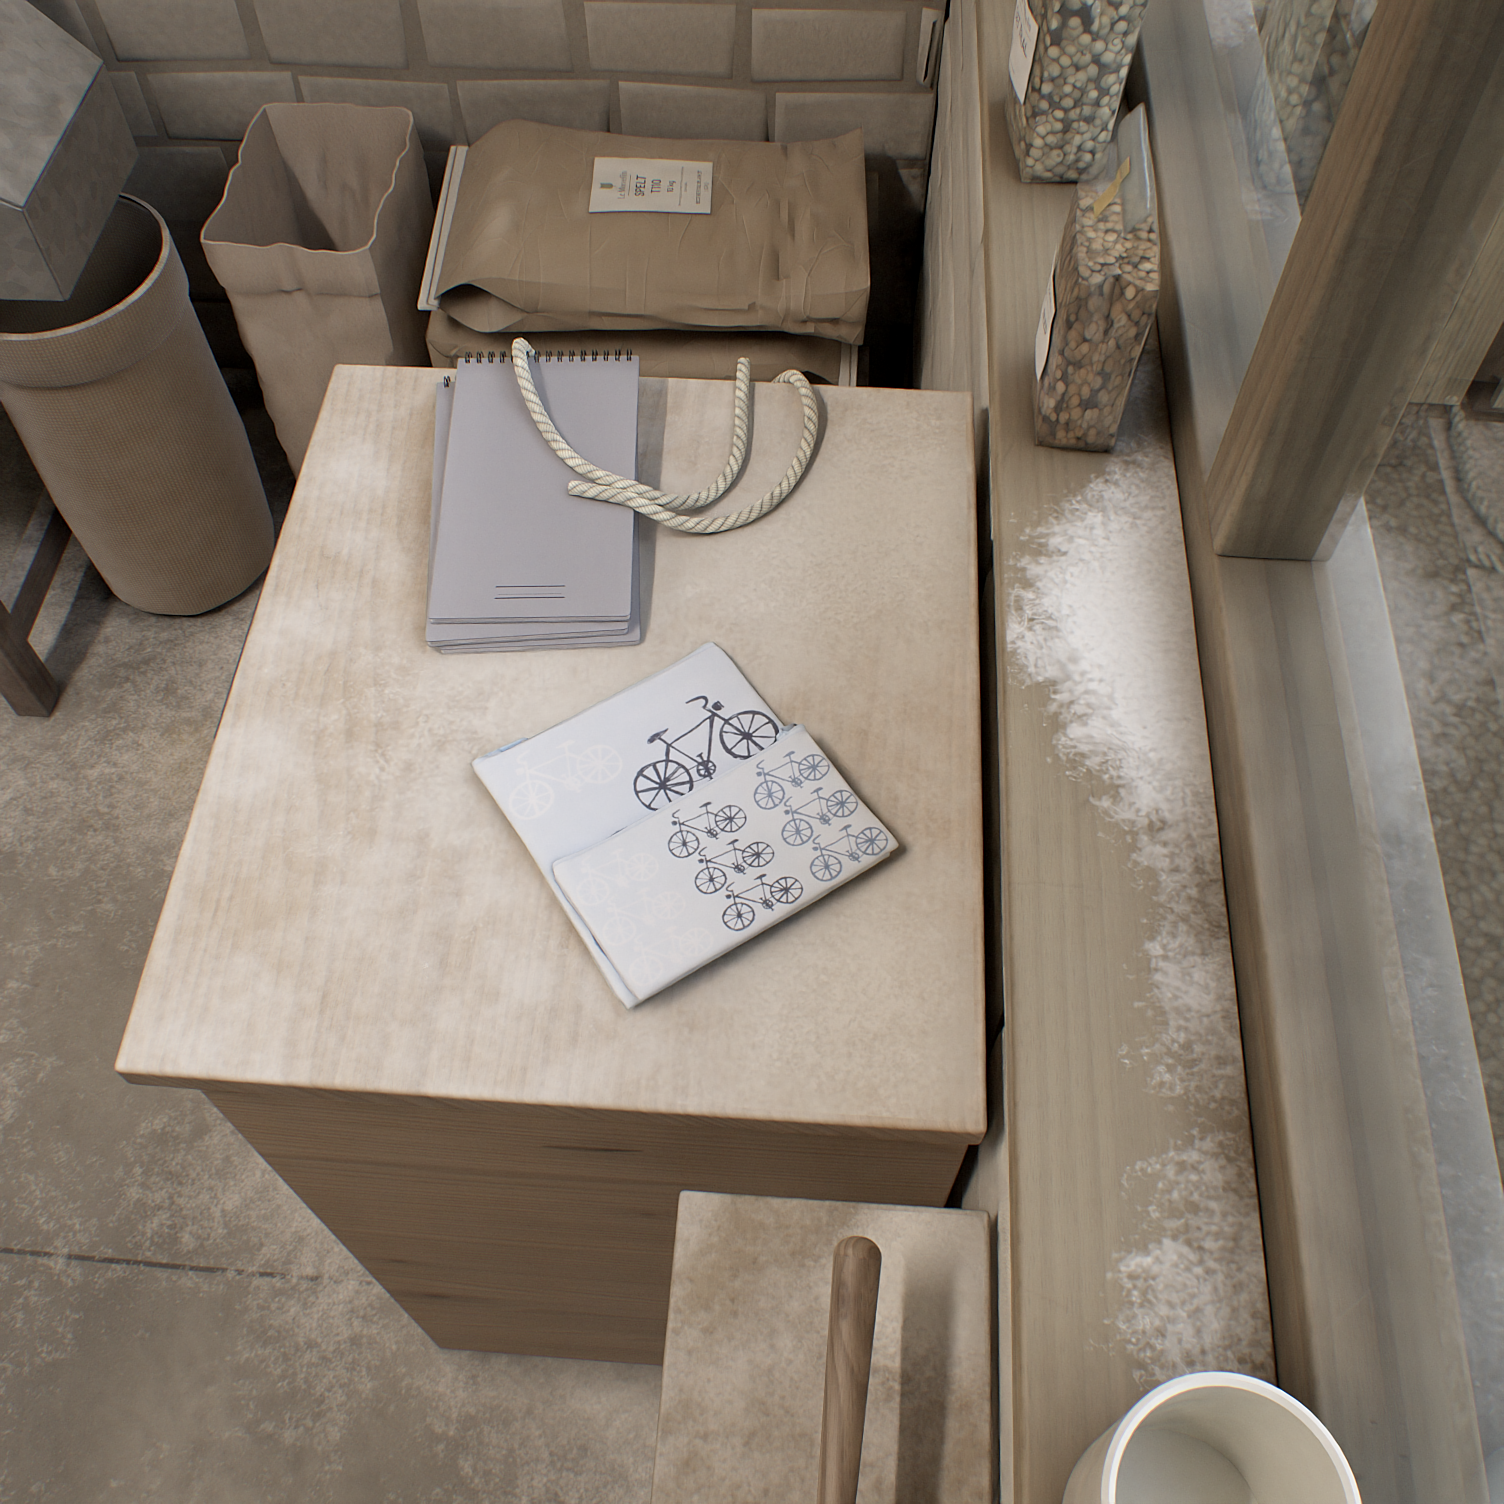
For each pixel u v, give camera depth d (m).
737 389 1.098
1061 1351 0.518
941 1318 0.767
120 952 1.826
